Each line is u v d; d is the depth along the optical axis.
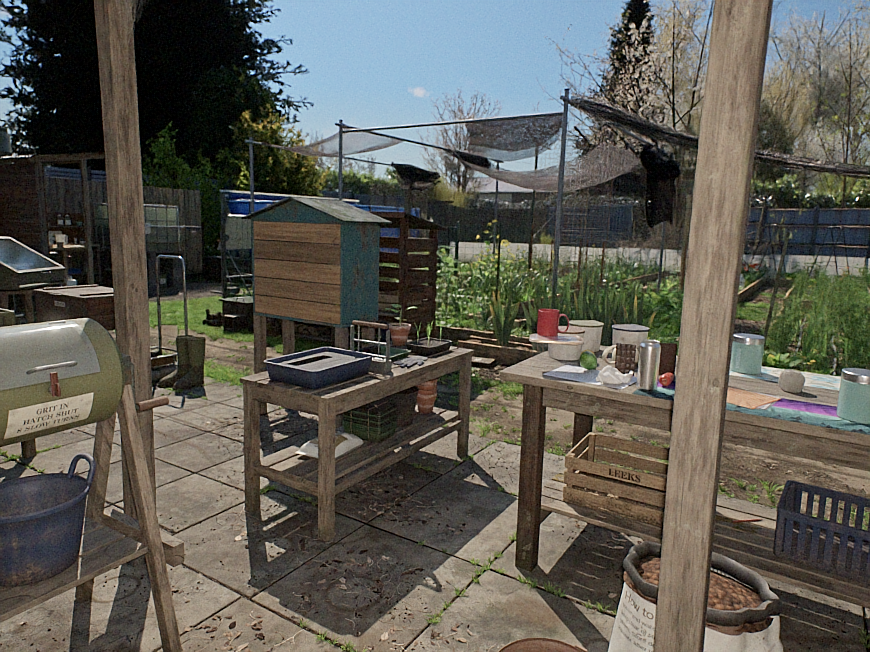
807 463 3.581
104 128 2.136
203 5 19.336
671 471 1.222
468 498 2.961
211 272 12.657
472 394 4.780
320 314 3.739
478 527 2.686
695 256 1.152
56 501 1.852
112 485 3.017
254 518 2.714
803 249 17.251
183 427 3.853
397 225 6.105
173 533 2.584
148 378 2.293
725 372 1.158
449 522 2.722
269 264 3.930
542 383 2.191
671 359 2.294
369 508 2.829
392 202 25.051
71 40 18.024
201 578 2.263
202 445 3.559
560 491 2.529
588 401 2.175
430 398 3.447
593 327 2.642
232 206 12.774
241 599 2.145
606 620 2.087
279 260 3.881
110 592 2.175
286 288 3.872
